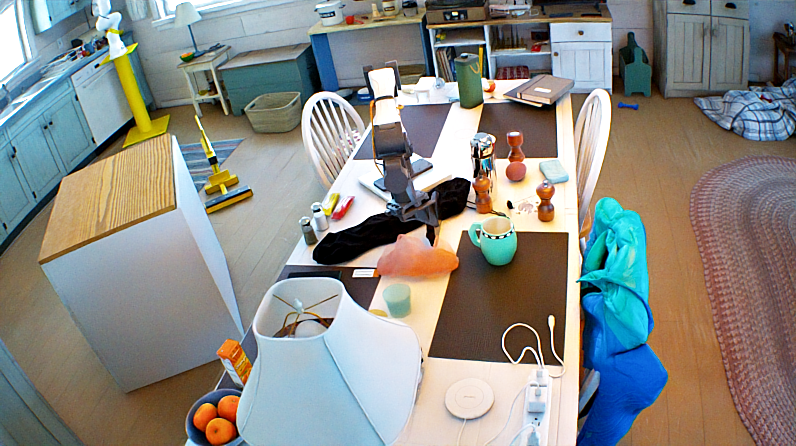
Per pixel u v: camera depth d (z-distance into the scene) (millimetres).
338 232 1560
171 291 2038
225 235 3101
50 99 3903
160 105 5316
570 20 3489
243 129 4357
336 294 835
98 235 1802
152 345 2122
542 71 4113
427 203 1367
